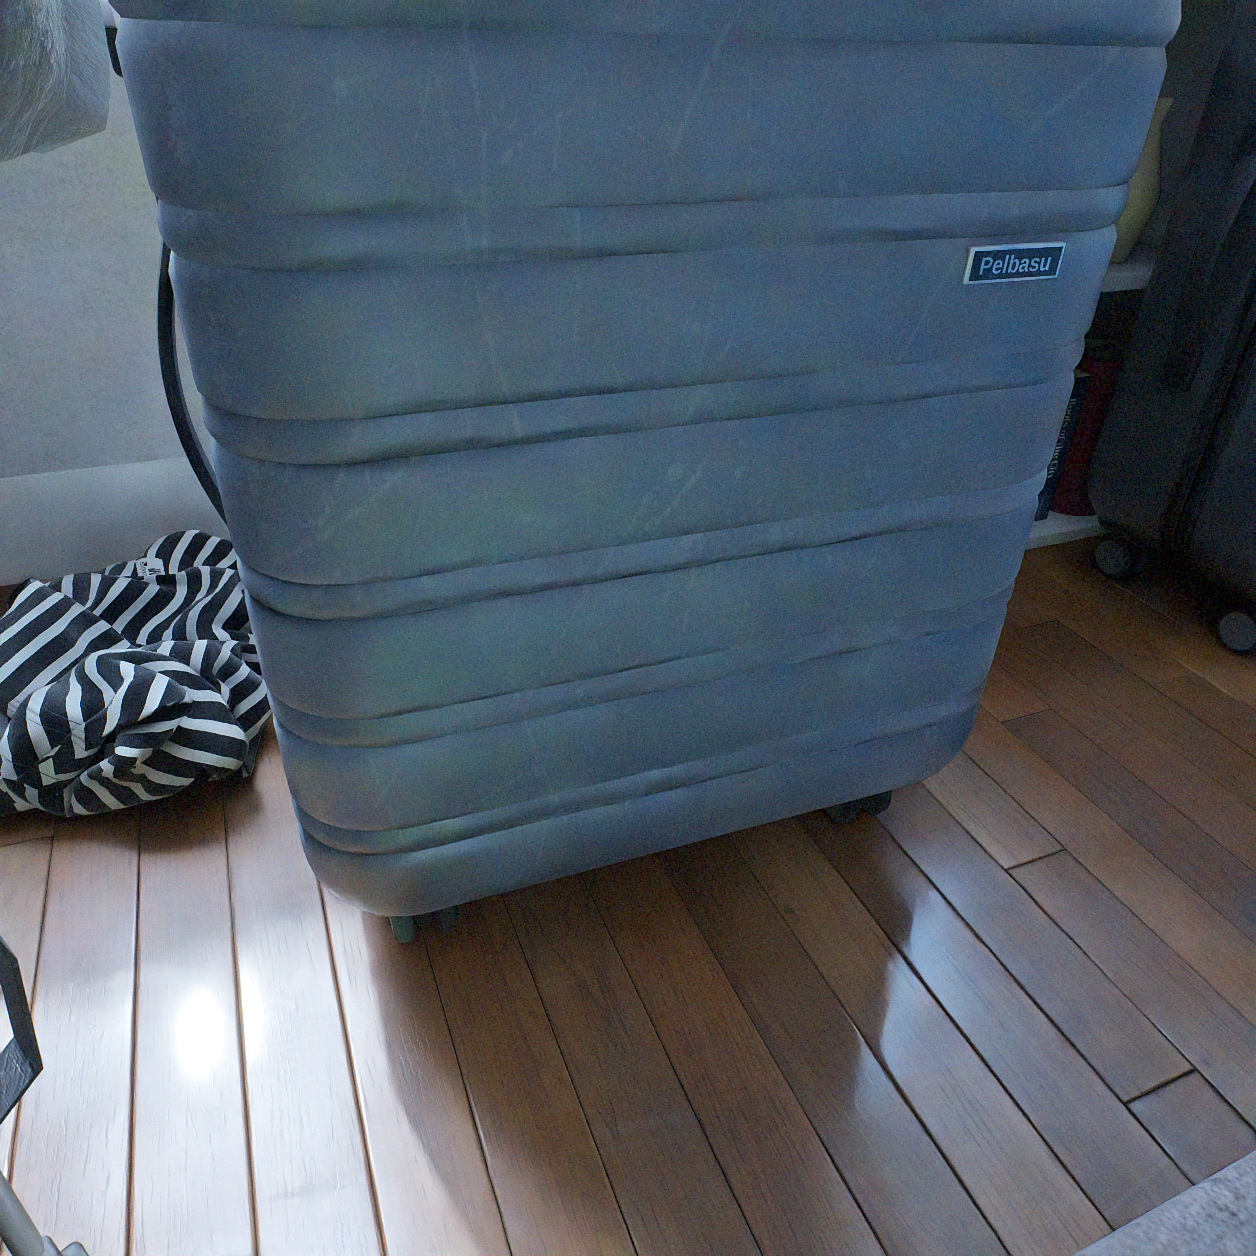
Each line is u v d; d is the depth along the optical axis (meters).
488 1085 0.536
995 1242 0.475
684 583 0.466
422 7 0.303
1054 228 0.435
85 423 0.933
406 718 0.451
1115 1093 0.544
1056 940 0.632
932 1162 0.507
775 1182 0.496
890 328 0.430
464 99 0.321
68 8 0.186
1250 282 0.800
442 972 0.598
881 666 0.550
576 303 0.372
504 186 0.340
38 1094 0.524
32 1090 0.526
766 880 0.669
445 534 0.405
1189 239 0.843
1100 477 0.981
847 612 0.517
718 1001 0.586
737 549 0.466
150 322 0.909
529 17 0.316
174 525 1.005
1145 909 0.657
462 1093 0.532
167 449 0.975
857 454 0.461
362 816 0.477
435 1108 0.524
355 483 0.379
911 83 0.373
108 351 0.908
